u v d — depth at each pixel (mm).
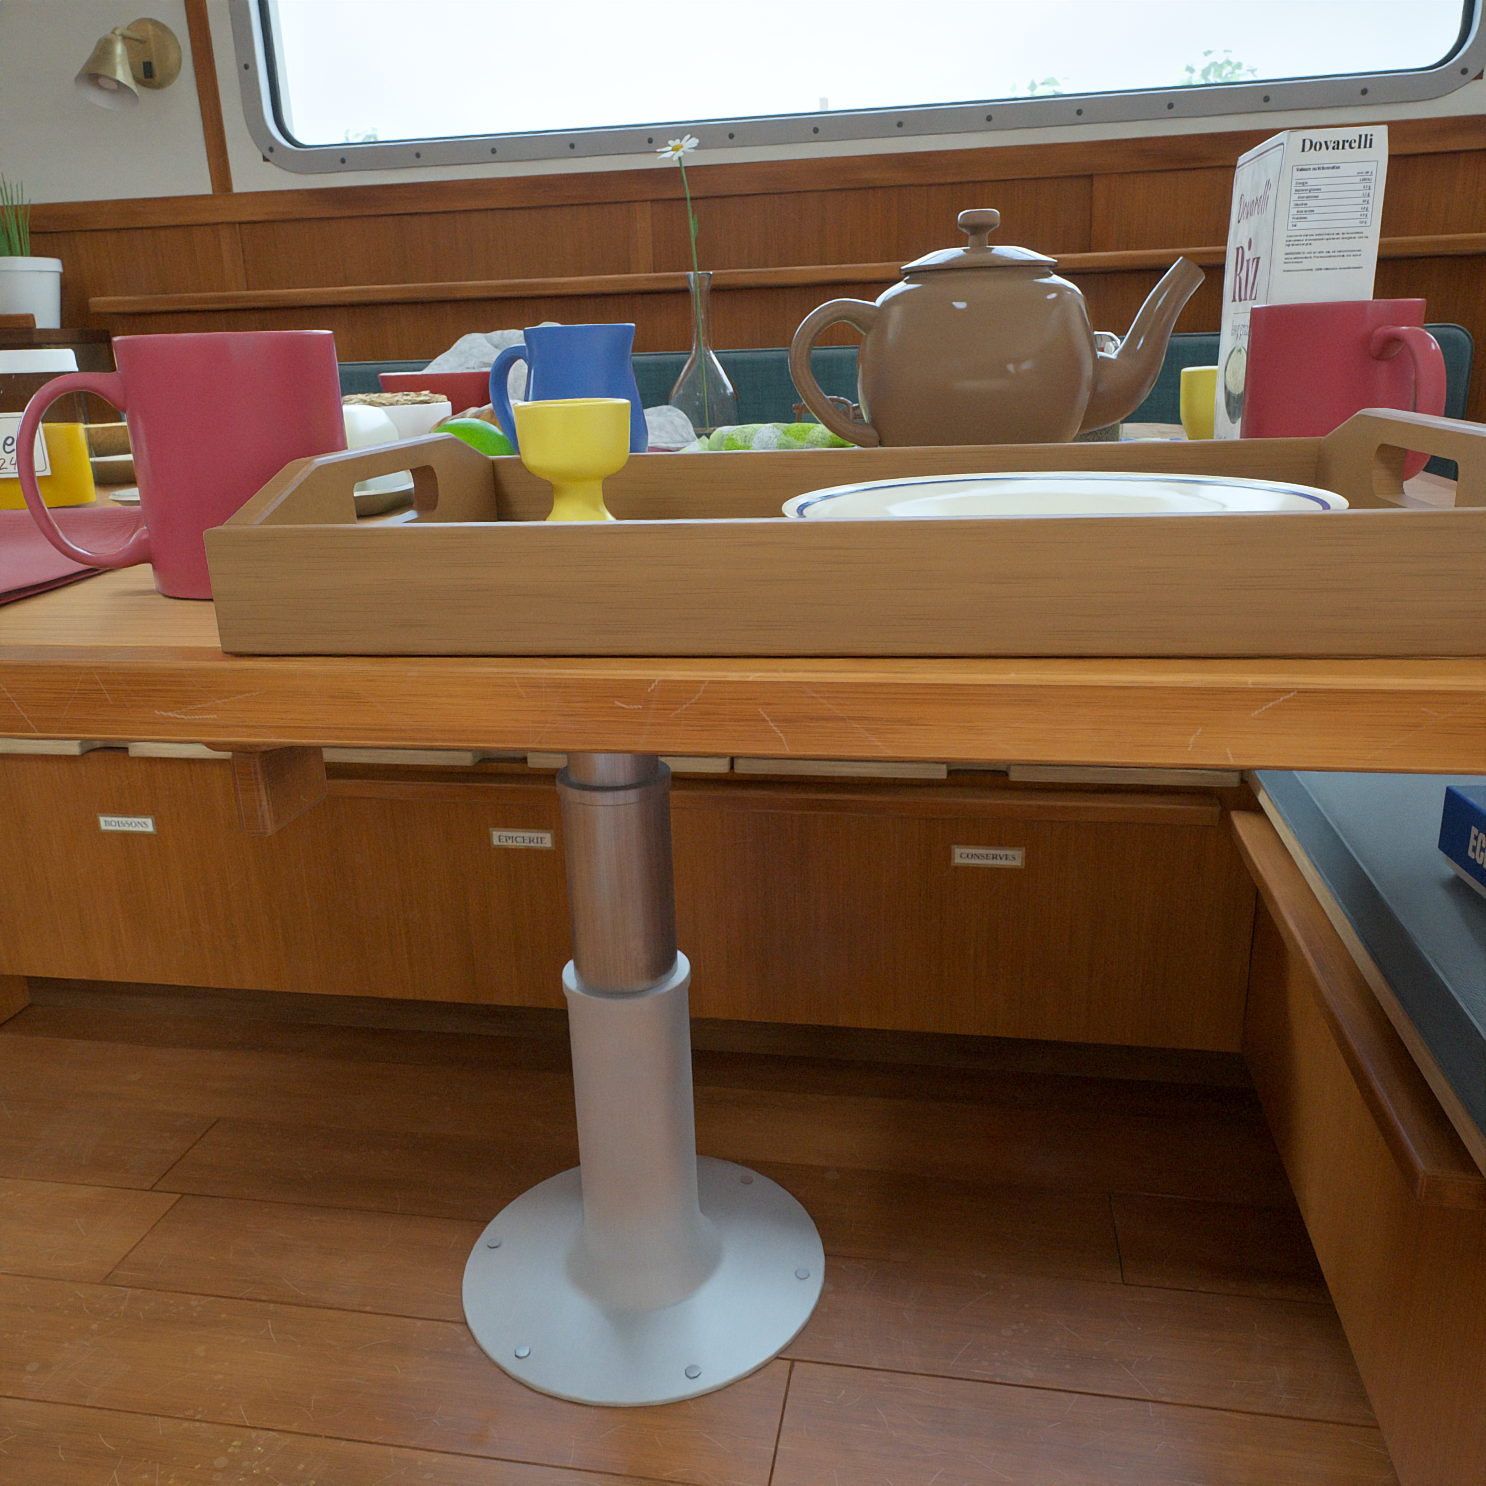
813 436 796
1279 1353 1085
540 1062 1565
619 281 1719
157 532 494
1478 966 767
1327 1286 1158
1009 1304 1148
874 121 1681
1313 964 960
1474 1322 756
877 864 1414
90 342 1907
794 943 1462
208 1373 1104
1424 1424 834
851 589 369
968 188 1688
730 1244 1219
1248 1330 1110
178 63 1818
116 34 1745
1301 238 687
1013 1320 1130
